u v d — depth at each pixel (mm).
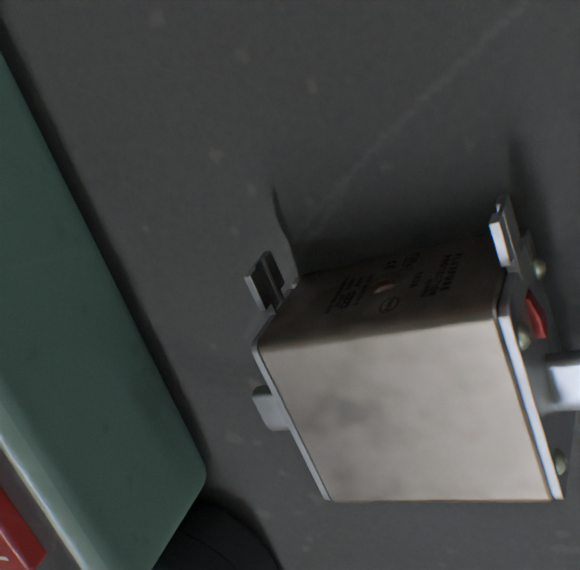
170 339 194
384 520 202
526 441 129
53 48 155
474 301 120
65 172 174
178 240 172
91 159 169
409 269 140
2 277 152
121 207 174
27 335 157
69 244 169
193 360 195
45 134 170
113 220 177
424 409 134
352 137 139
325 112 139
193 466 207
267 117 144
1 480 164
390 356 130
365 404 139
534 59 119
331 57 132
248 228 162
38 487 162
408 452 142
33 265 160
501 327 118
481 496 141
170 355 198
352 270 151
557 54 117
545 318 131
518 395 124
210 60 142
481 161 132
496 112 126
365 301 137
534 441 129
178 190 164
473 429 132
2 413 153
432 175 137
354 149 141
